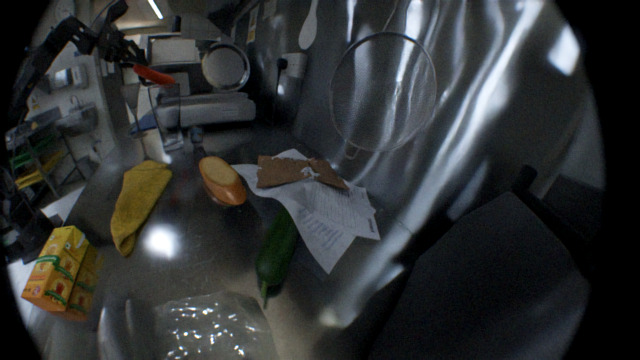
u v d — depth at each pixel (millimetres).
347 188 316
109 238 115
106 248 104
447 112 175
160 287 112
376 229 265
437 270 113
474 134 146
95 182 162
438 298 80
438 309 70
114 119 1096
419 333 68
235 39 921
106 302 65
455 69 140
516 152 93
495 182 129
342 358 106
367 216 288
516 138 89
